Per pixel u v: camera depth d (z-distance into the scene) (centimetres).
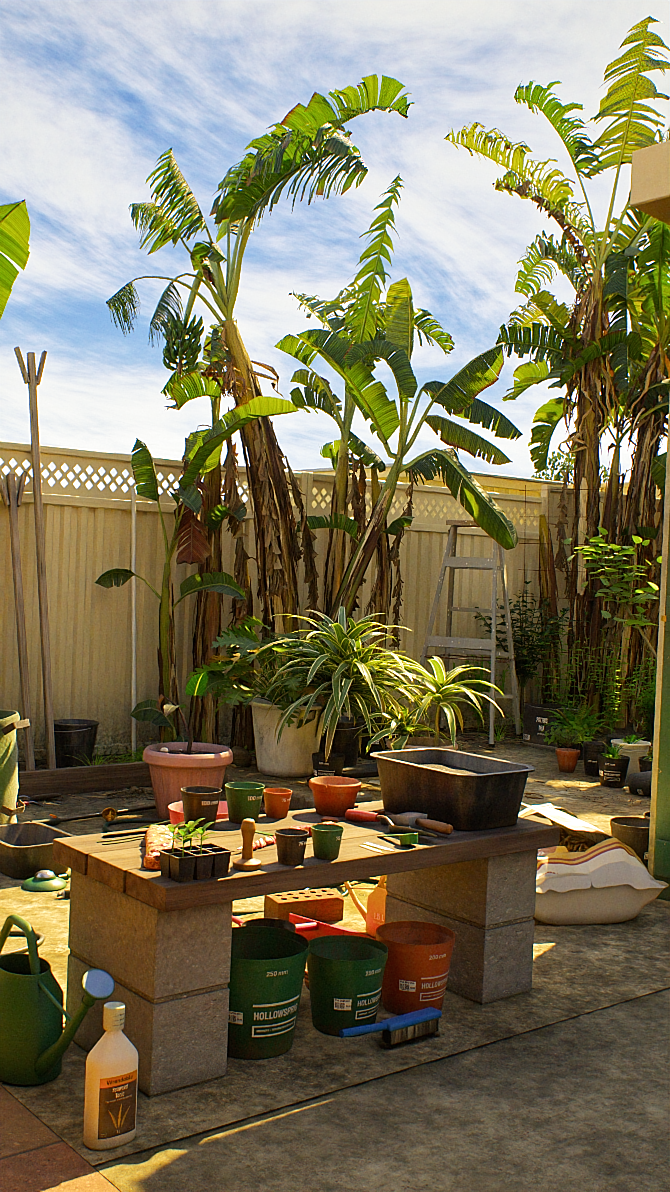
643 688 894.1
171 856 242.2
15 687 674.5
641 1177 219.5
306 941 277.4
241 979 262.1
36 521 662.0
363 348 734.9
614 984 324.6
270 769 626.4
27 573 673.6
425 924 310.3
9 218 532.4
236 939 284.5
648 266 861.9
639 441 898.2
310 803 574.7
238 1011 263.4
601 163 911.5
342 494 775.0
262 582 705.2
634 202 418.8
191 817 291.1
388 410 749.0
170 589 691.3
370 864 271.0
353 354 734.5
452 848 287.2
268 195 623.1
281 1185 211.4
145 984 245.3
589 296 914.6
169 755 539.9
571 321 908.5
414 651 864.1
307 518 724.6
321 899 370.6
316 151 578.1
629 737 707.4
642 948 357.7
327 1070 261.0
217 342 674.2
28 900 413.7
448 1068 264.7
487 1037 283.5
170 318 704.8
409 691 589.6
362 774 636.0
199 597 711.5
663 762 408.5
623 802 595.7
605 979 328.4
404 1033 275.7
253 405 648.4
